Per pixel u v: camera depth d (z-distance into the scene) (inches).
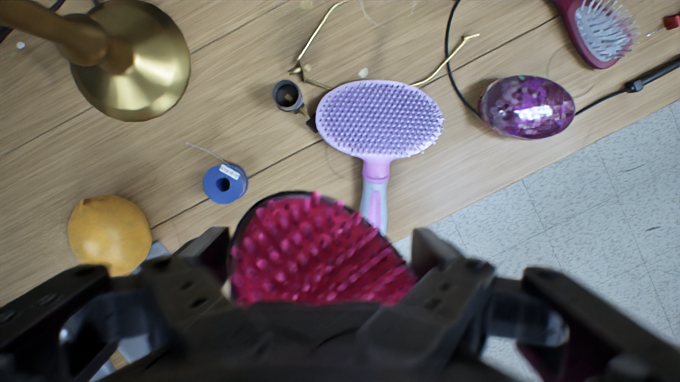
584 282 54.90
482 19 15.74
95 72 14.60
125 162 16.25
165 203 16.53
